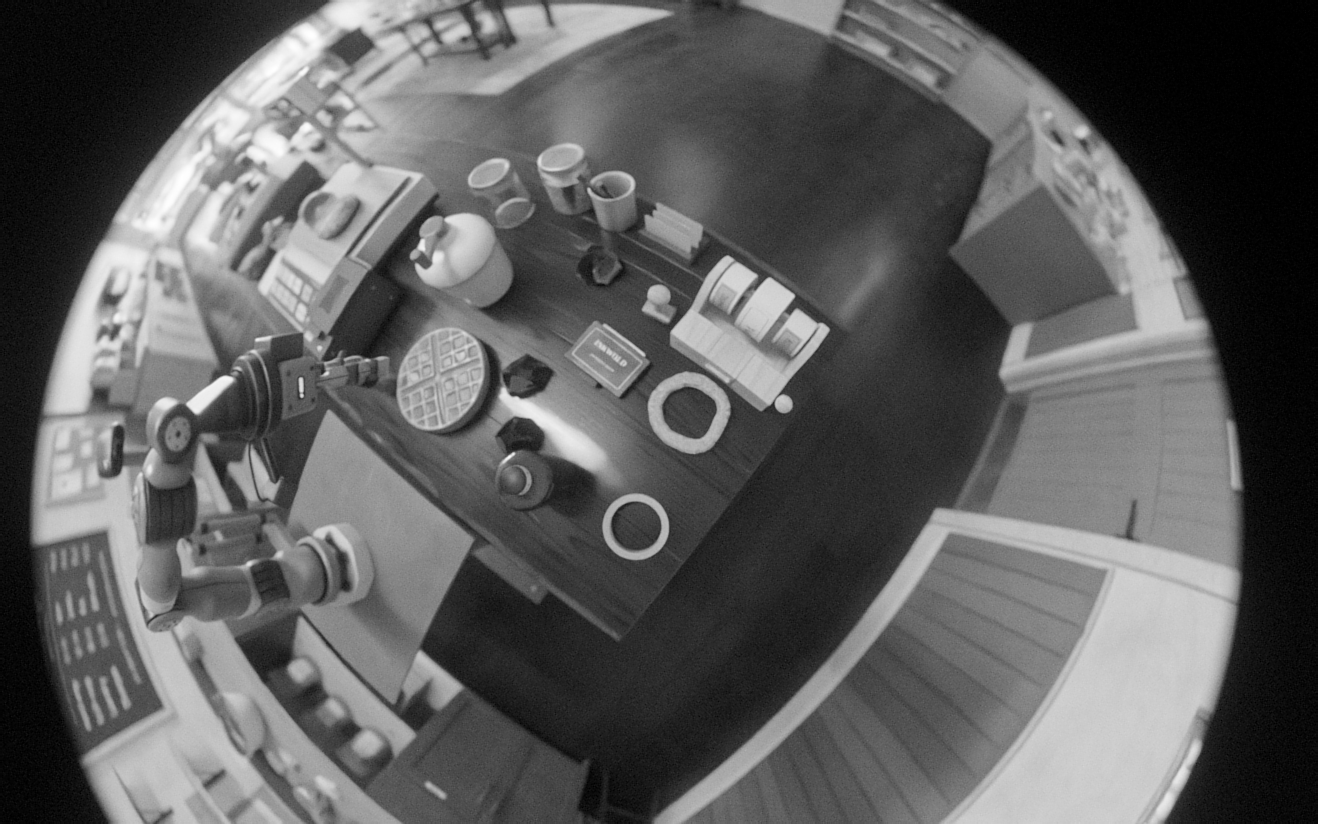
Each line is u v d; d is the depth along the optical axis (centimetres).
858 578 145.9
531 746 148.4
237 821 43.7
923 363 132.1
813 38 89.2
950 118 91.4
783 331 43.2
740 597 150.2
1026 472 101.2
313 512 57.1
